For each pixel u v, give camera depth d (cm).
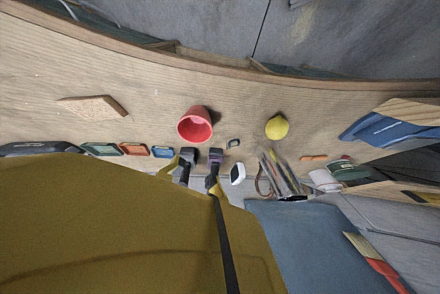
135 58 25.5
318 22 85.2
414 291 54.8
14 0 22.5
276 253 50.3
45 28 23.9
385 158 115.2
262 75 28.3
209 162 47.9
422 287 57.6
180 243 6.1
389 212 76.8
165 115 36.6
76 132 41.7
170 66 26.4
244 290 7.5
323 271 50.6
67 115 36.6
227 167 66.0
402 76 118.2
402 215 77.2
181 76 27.9
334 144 51.2
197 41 86.9
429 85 34.2
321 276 49.6
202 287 6.0
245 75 28.1
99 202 5.2
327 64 103.3
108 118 33.9
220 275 6.9
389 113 28.6
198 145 49.2
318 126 42.6
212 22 80.6
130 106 34.0
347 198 77.7
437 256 66.7
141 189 6.5
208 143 48.3
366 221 69.9
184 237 6.4
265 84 30.0
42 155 5.3
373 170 100.9
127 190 6.0
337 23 87.0
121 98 32.2
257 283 8.5
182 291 5.4
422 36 99.9
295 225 58.8
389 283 54.1
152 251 5.3
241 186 70.0
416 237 70.6
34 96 32.8
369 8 85.3
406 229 72.0
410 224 74.4
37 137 43.2
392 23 92.1
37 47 25.8
